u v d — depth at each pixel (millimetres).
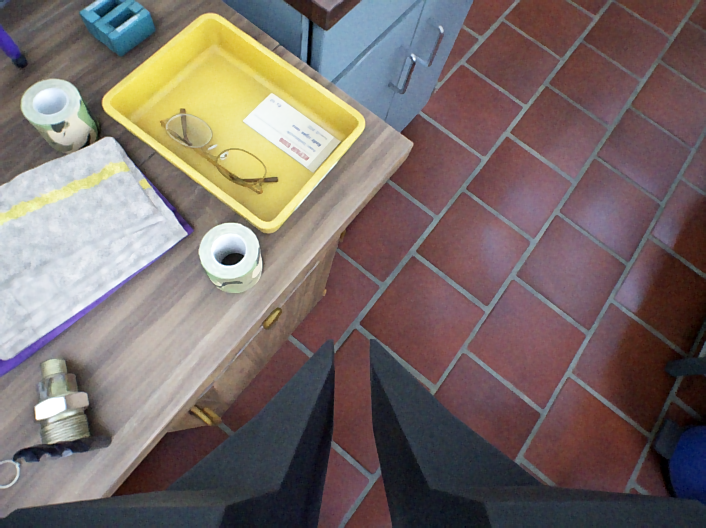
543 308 1330
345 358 1219
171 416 400
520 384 1250
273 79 510
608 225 1447
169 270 441
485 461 72
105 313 421
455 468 71
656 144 1576
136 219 421
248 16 600
